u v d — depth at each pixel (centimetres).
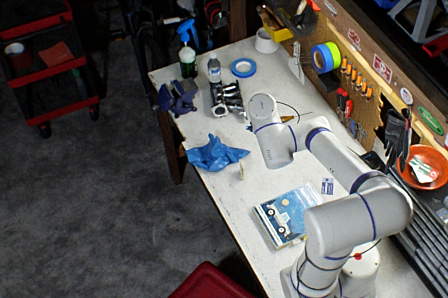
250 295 279.2
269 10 296.7
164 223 353.2
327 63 261.5
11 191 364.2
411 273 240.0
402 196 160.4
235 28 315.1
